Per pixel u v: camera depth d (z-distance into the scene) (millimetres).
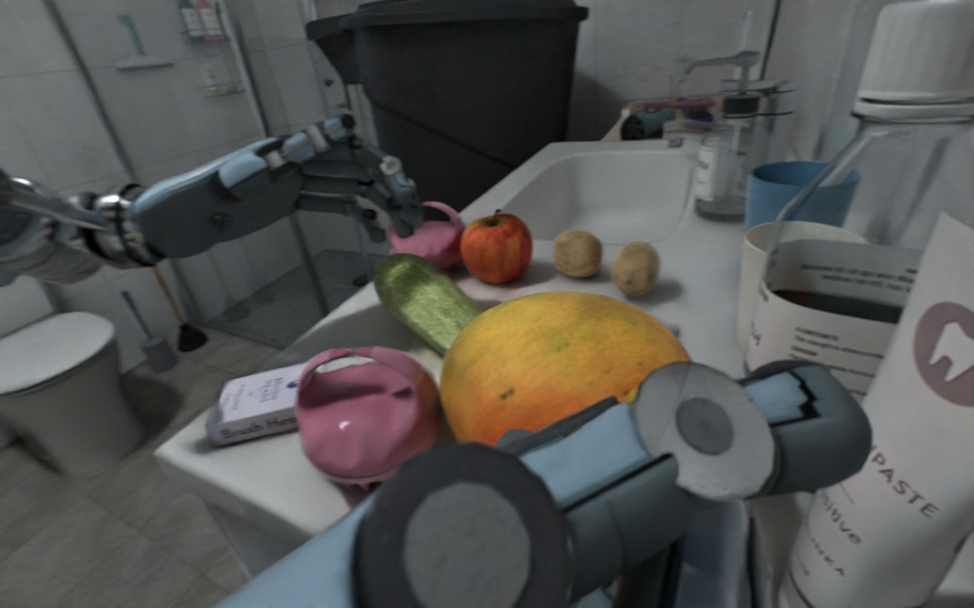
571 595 50
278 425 312
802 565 164
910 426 124
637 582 58
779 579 194
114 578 1128
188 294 2171
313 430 250
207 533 1209
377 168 341
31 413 1243
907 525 124
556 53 1182
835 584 150
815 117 637
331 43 1224
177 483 327
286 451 299
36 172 1634
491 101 1210
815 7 729
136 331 1997
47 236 311
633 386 174
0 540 1274
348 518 52
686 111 1333
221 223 356
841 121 506
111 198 319
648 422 58
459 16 1078
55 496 1394
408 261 386
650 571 59
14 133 1570
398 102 1166
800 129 733
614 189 903
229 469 291
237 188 325
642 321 199
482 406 199
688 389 61
